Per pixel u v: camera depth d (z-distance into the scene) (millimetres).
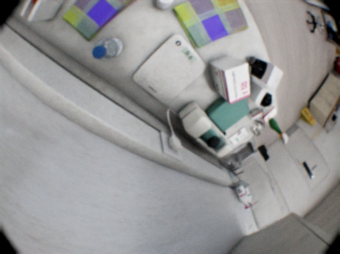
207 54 375
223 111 503
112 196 196
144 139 312
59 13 147
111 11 214
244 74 319
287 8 530
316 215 685
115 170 241
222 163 972
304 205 1314
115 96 375
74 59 290
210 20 276
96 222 137
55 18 153
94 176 193
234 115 531
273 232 237
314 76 1391
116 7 209
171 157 358
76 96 203
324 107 1405
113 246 123
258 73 352
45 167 120
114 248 121
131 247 142
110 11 214
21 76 99
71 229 95
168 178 363
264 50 362
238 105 493
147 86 411
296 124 2467
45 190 99
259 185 998
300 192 1609
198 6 242
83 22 210
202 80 445
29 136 112
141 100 464
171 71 388
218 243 295
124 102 397
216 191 569
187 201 354
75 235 93
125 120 297
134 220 192
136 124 324
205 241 269
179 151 401
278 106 1894
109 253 108
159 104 490
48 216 78
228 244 322
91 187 174
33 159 105
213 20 276
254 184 1046
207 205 421
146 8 242
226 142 578
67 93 185
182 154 425
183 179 421
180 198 340
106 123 239
